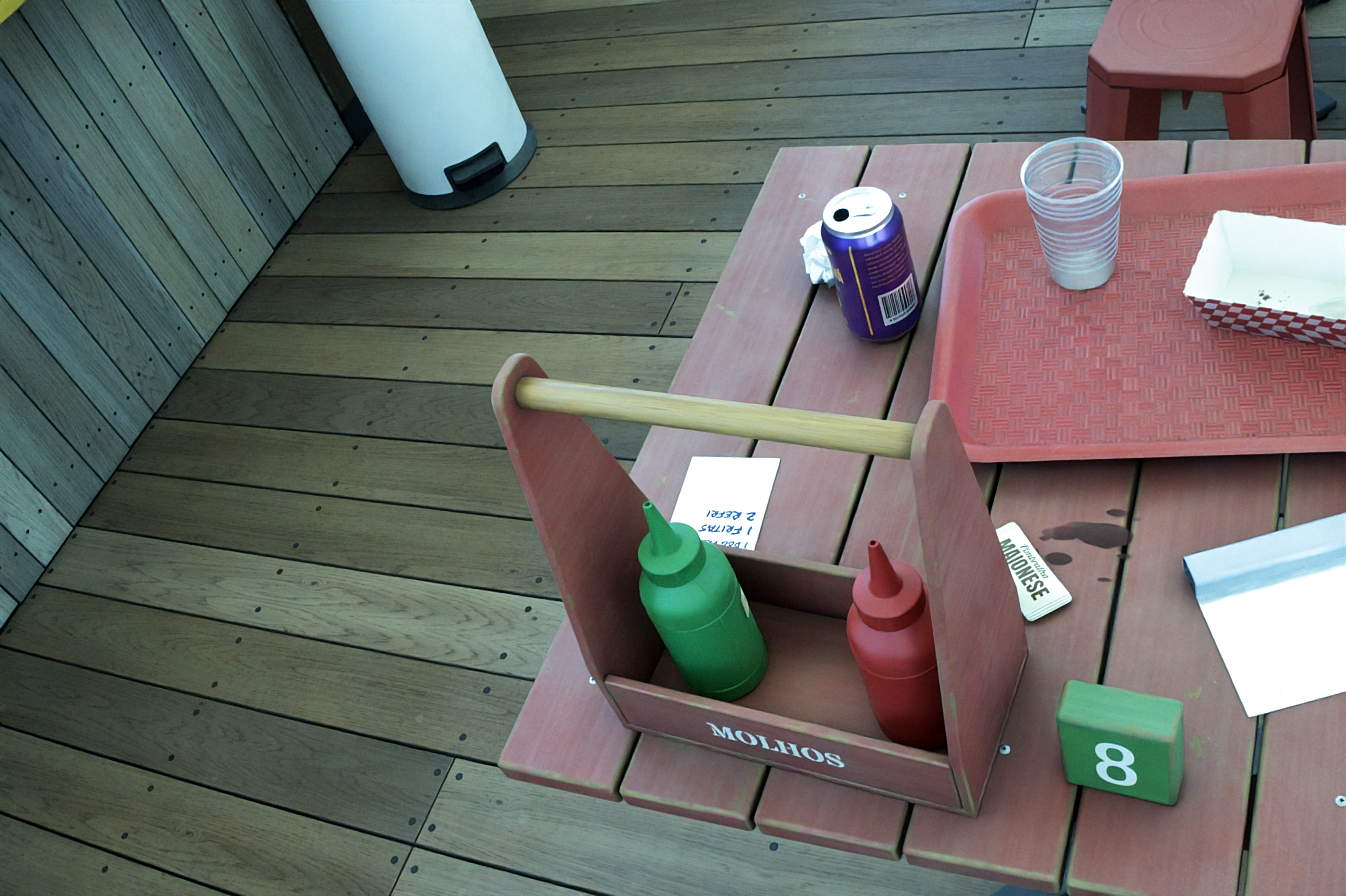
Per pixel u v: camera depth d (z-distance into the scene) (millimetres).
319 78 3017
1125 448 922
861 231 1012
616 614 881
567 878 1687
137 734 2085
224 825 1909
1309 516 867
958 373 1030
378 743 1927
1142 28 1768
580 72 3060
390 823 1826
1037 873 766
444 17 2605
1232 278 1022
